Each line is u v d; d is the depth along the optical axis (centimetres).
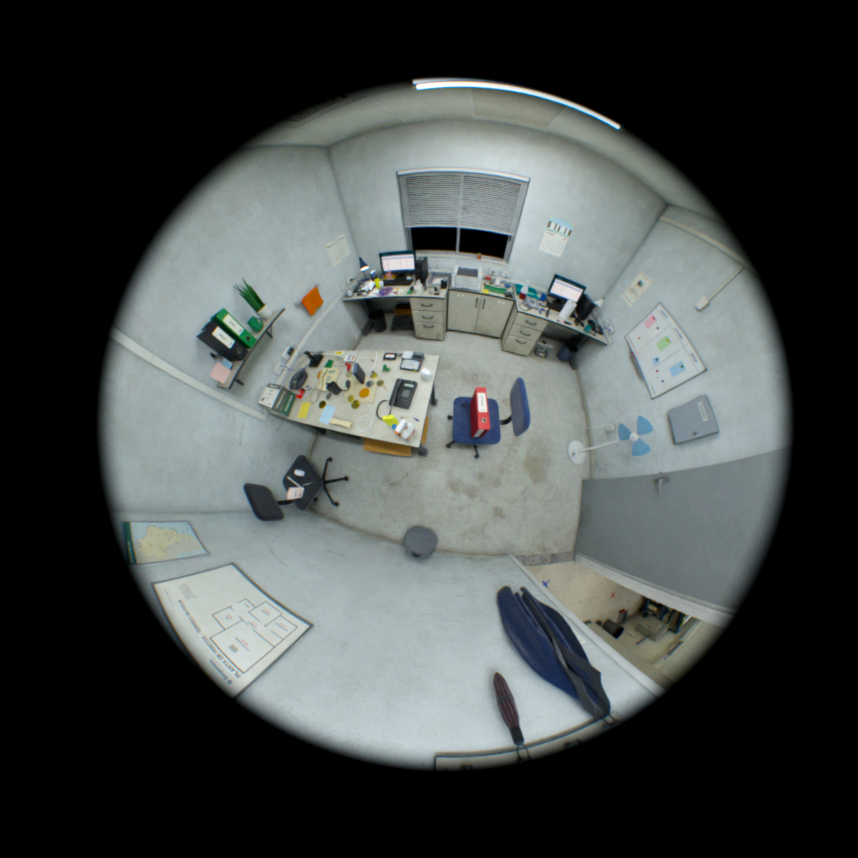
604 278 113.3
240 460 76.6
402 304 229.4
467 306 182.8
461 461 169.9
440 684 16.0
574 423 186.7
